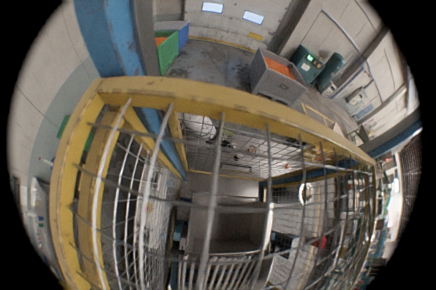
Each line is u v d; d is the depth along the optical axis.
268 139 0.100
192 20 2.467
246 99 0.099
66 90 0.761
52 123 0.611
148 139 0.230
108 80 0.083
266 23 2.250
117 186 0.065
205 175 0.961
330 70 2.429
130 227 1.162
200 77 2.403
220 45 3.294
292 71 2.407
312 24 1.614
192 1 1.797
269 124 0.107
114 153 1.498
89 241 0.051
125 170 1.455
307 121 0.109
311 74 2.849
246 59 3.153
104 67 0.078
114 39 0.054
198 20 2.473
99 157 0.093
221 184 0.956
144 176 0.624
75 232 0.609
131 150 1.583
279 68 2.289
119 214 1.190
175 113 0.234
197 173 0.955
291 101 2.410
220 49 3.147
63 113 0.830
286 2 1.309
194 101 0.092
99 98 0.085
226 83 2.464
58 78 0.488
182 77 2.320
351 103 3.443
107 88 0.079
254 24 2.395
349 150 0.122
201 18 2.403
